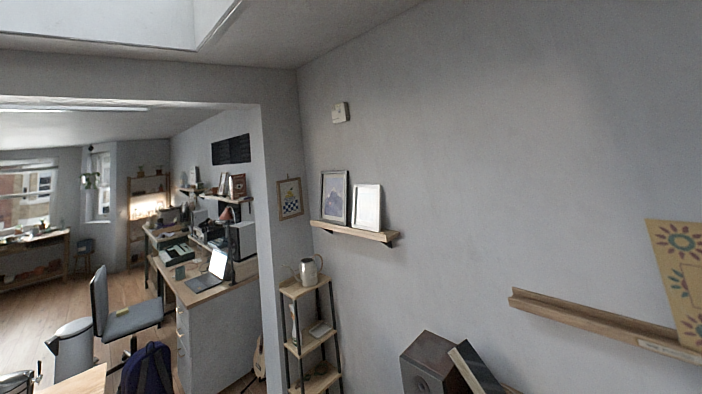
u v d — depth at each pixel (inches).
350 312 63.36
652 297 29.32
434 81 48.76
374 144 58.94
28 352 107.96
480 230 42.47
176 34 53.51
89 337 92.68
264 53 64.39
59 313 136.81
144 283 161.88
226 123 125.97
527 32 38.34
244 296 85.64
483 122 42.46
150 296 144.35
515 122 39.22
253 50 61.31
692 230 27.25
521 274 38.30
